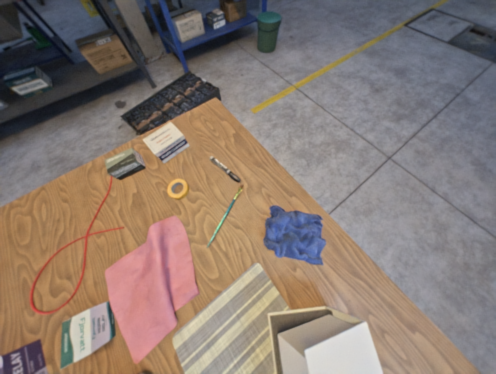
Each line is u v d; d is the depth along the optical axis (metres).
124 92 1.903
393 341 0.331
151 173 0.509
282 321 0.344
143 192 0.482
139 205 0.465
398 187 1.334
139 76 2.030
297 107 1.751
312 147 1.521
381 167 1.417
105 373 0.317
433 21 2.514
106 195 0.475
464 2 2.780
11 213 0.460
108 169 0.461
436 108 1.712
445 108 1.710
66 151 1.545
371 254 1.123
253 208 0.456
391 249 1.134
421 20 2.534
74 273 0.393
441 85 1.868
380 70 2.006
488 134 1.554
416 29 2.422
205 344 0.332
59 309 0.363
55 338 0.341
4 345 0.338
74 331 0.300
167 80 1.987
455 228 1.188
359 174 1.391
